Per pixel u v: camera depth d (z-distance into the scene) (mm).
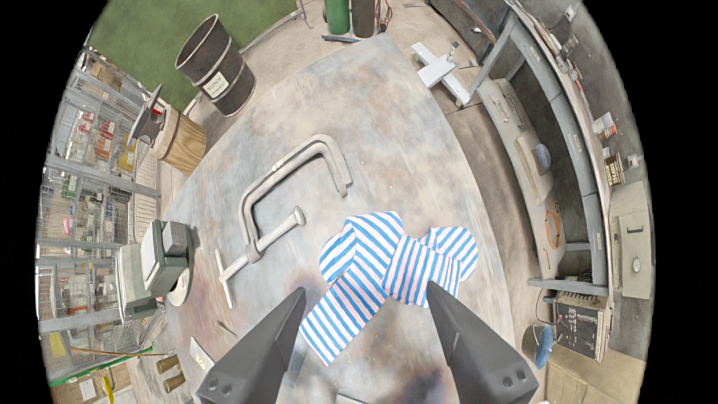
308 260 324
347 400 311
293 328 101
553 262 812
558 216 796
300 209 326
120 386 1321
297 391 327
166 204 1406
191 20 526
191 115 1382
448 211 300
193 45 676
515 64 647
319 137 291
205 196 351
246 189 338
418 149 305
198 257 352
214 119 1330
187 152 1146
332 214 320
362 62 314
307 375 325
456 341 72
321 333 318
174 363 1182
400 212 309
